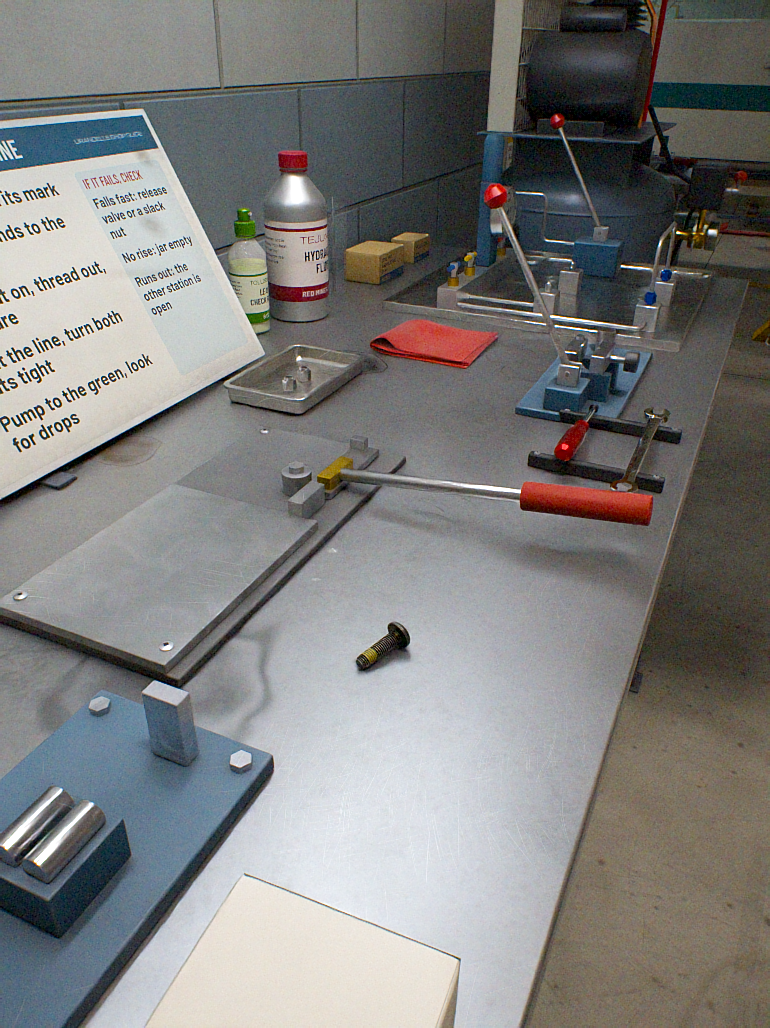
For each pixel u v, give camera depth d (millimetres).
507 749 475
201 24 1022
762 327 4124
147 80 960
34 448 740
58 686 516
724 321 1228
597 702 510
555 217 1642
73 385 790
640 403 940
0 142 780
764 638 2026
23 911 362
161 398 879
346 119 1400
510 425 880
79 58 865
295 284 1160
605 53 1480
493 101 1561
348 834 422
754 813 1562
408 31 1537
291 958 313
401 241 1510
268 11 1139
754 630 2054
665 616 2099
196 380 928
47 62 830
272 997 300
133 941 362
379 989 303
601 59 1483
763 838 1512
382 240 1636
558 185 1639
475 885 398
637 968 1295
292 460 781
